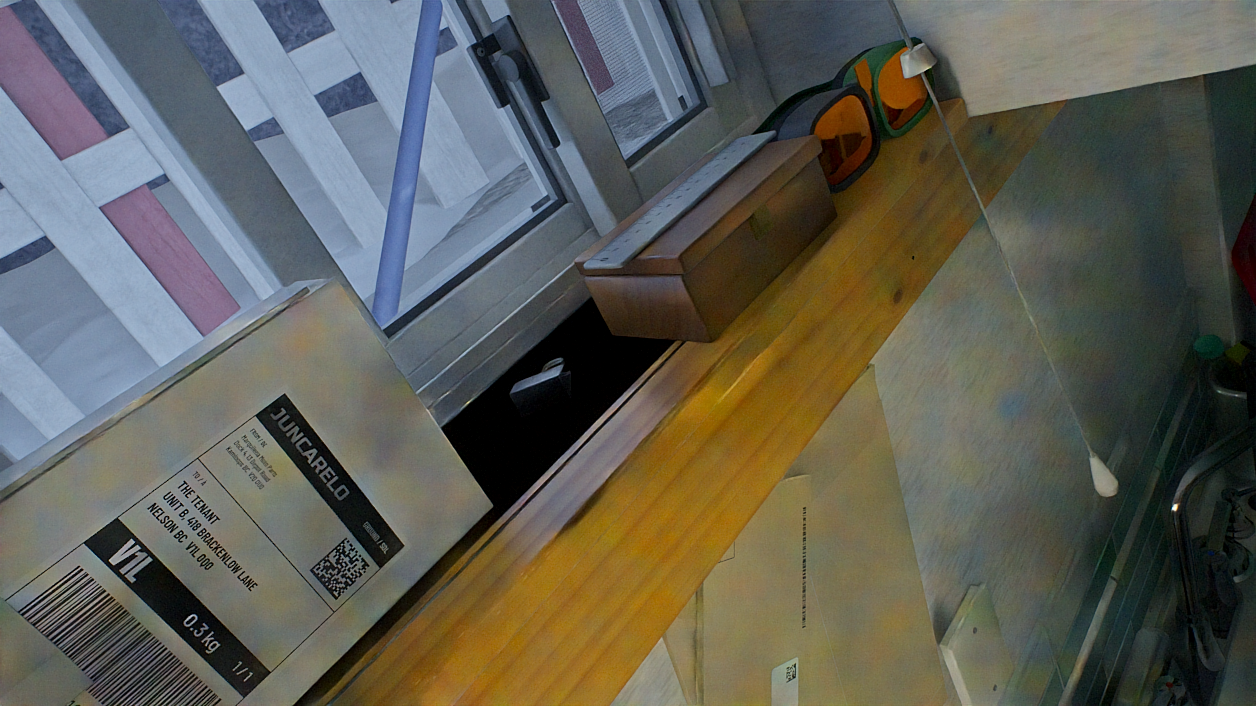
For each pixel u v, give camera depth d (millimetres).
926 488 645
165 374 294
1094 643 921
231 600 304
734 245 430
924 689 649
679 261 399
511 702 351
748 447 455
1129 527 996
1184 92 1004
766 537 484
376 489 342
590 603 380
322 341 323
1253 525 1076
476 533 370
